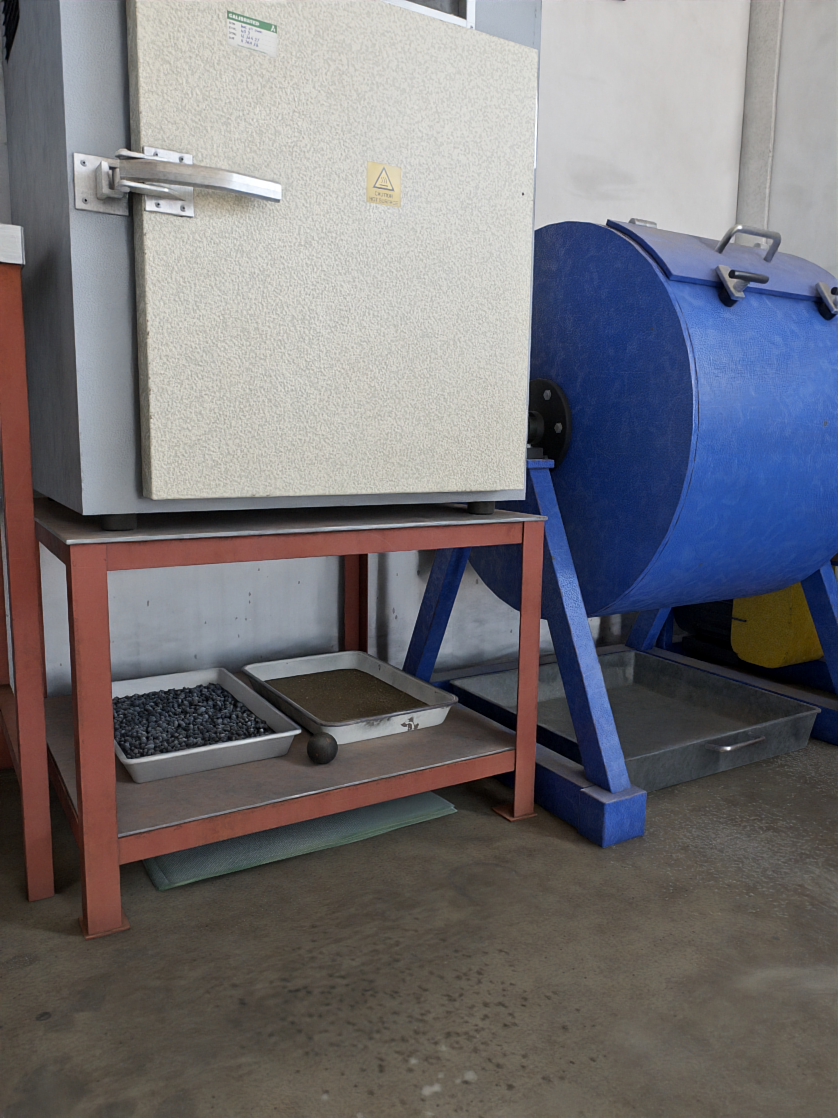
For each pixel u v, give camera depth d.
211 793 1.177
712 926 1.091
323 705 1.519
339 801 1.209
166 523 1.145
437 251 1.132
